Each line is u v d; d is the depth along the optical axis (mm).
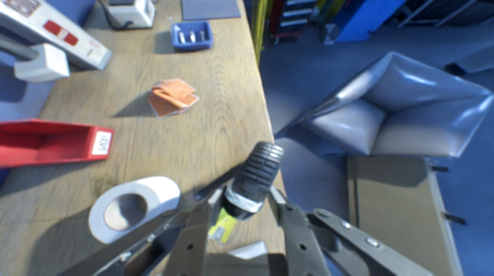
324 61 1549
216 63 292
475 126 465
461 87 548
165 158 213
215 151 219
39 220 180
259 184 84
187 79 274
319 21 1692
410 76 599
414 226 595
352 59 1567
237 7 365
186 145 222
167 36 323
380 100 727
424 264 539
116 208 162
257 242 174
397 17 1892
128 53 300
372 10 1333
